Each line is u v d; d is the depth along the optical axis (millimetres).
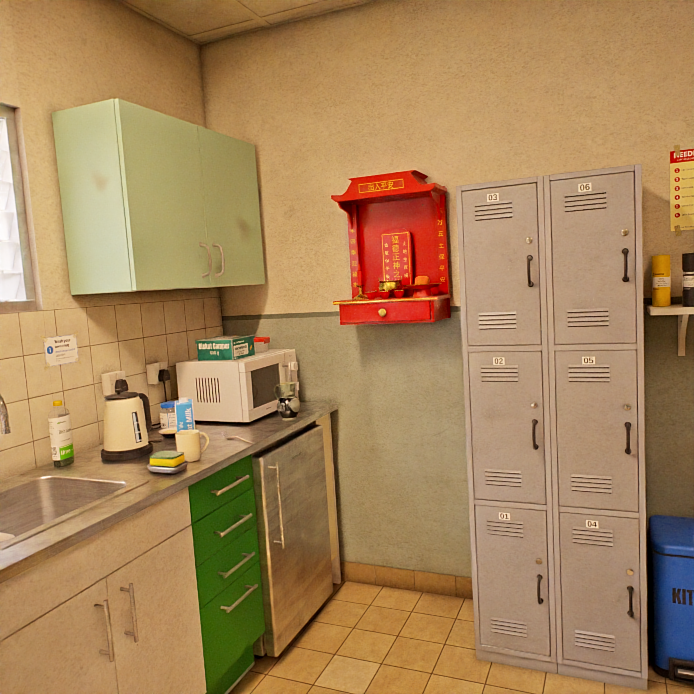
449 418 2813
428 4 2634
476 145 2625
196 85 3060
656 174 2377
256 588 2378
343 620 2755
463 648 2493
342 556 3117
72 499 2012
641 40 2344
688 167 2332
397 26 2696
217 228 2666
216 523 2147
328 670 2405
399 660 2440
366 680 2331
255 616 2368
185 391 2733
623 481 2118
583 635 2233
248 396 2620
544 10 2462
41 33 2228
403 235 2737
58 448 2130
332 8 2774
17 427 2114
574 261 2096
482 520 2329
